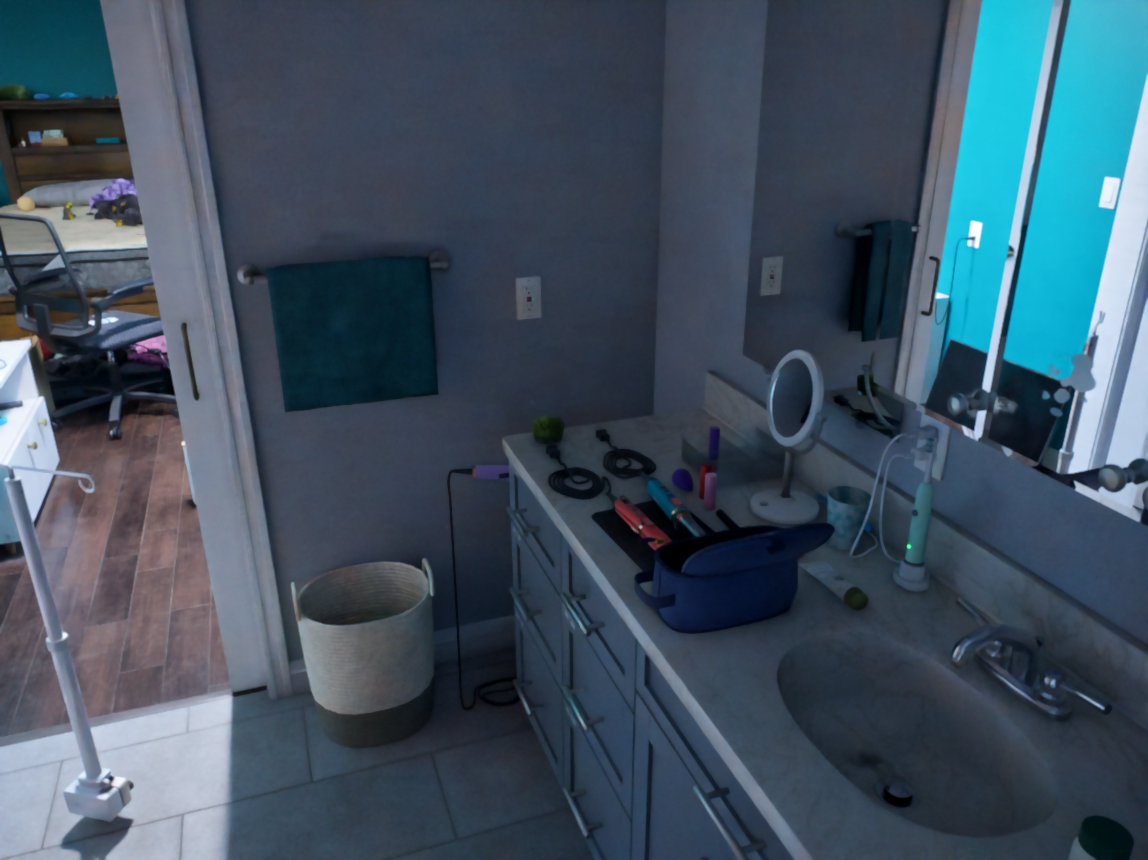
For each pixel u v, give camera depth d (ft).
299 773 7.524
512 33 6.999
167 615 9.681
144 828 6.991
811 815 3.470
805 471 6.198
